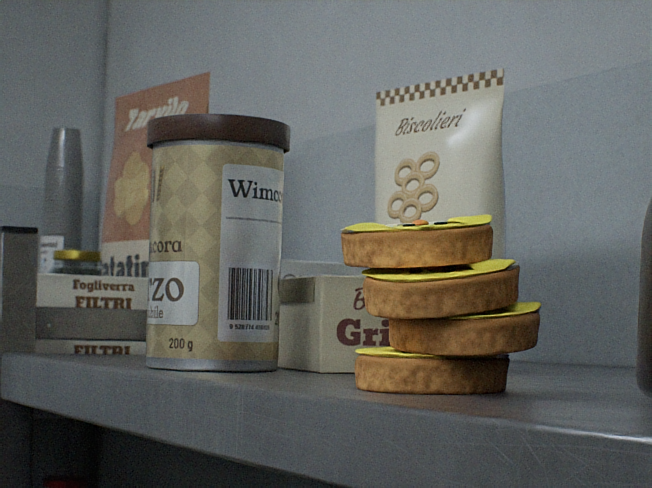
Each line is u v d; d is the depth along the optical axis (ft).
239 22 5.607
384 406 1.515
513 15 3.827
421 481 1.432
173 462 6.034
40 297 3.594
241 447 1.855
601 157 3.444
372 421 1.534
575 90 3.554
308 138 4.971
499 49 3.884
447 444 1.391
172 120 2.326
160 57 6.451
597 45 3.477
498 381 1.804
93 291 3.668
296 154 5.055
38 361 2.811
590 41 3.504
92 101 7.182
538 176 3.687
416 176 3.182
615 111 3.401
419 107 3.288
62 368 2.647
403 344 1.778
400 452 1.475
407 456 1.461
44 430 6.979
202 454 5.733
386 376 1.733
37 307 3.179
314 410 1.664
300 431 1.696
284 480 5.010
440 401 1.574
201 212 2.305
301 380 2.064
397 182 3.241
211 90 5.844
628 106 3.355
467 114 3.124
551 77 3.653
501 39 3.877
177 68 6.234
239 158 2.320
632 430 1.164
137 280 3.733
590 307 3.456
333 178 4.777
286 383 1.949
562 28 3.616
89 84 7.177
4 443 3.103
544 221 3.653
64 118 7.101
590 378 2.398
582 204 3.507
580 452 1.194
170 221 2.328
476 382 1.755
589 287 3.464
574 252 3.528
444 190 3.092
